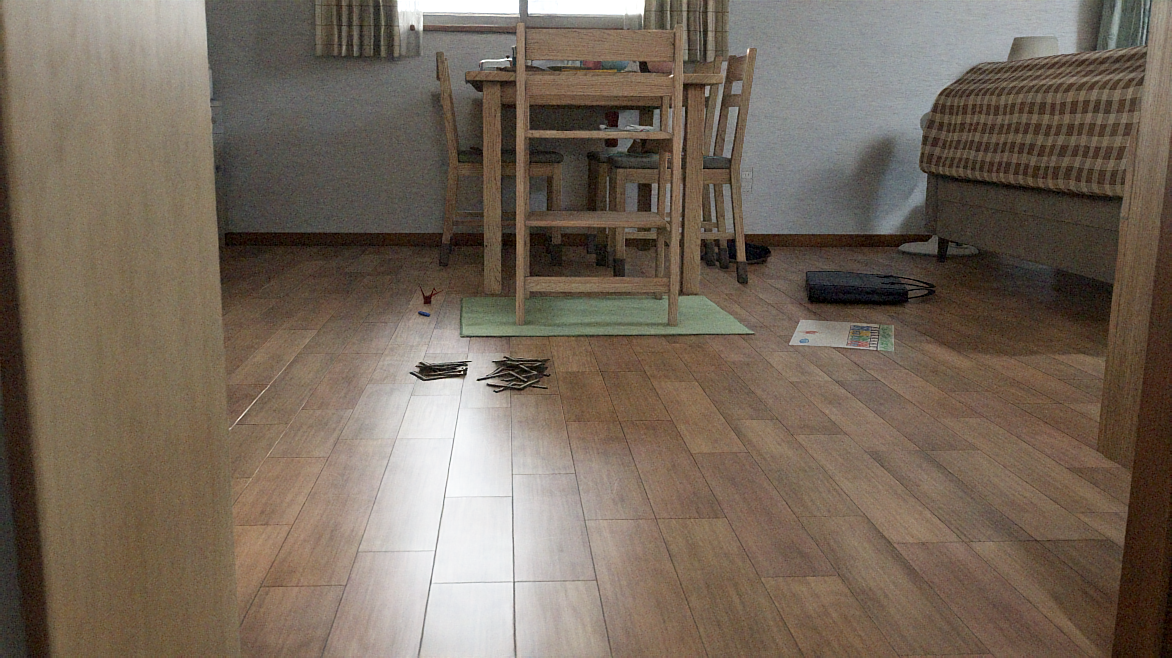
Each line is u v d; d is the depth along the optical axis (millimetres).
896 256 4723
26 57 507
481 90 4535
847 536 1511
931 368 2558
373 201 4884
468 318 3112
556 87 2946
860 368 2550
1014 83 3728
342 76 4770
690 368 2532
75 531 563
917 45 4915
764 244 5036
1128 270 1482
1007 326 3103
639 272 4140
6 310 498
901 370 2534
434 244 4931
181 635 766
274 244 4882
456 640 1197
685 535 1508
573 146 4897
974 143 3899
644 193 4784
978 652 1183
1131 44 4854
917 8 4883
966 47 4932
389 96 4800
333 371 2466
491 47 4789
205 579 837
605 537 1498
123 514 641
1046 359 2670
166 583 730
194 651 802
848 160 4995
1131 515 1121
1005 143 3661
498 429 2016
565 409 2161
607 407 2179
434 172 4877
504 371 2483
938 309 3377
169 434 740
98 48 606
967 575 1384
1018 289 3806
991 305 3462
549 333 2904
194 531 805
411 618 1249
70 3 564
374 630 1219
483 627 1228
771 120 4935
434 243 4931
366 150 4838
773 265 4383
